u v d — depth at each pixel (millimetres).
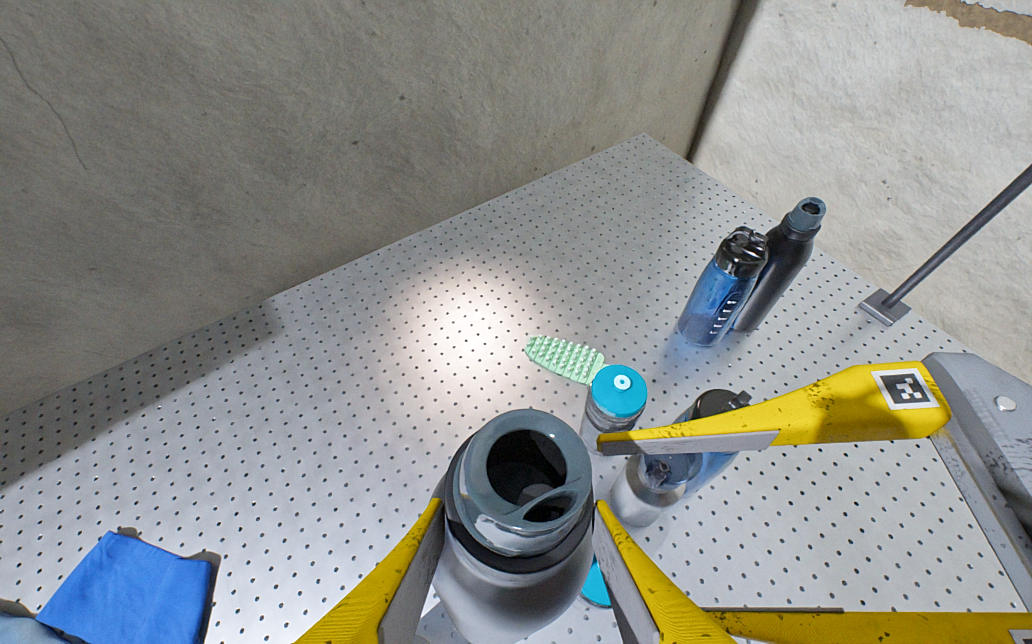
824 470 645
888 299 784
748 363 753
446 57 935
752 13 1301
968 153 1046
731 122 1522
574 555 151
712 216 968
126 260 855
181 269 927
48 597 588
